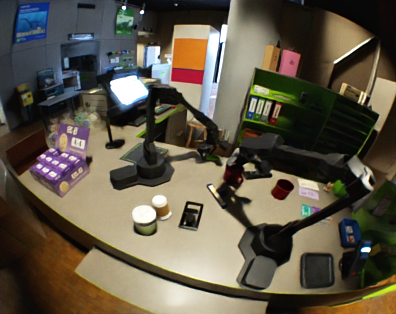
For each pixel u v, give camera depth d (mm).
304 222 361
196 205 680
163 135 1671
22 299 510
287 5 1235
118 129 1163
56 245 1157
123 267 619
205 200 709
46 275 860
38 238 1064
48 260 996
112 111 757
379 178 1627
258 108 1855
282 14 1383
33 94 3227
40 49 2586
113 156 898
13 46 1679
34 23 1727
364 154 1604
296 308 835
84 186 694
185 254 503
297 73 1943
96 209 605
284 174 897
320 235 563
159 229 575
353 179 220
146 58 8552
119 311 801
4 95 2275
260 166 548
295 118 2058
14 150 559
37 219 1275
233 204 701
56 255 1071
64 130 737
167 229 578
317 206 704
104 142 1009
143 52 8095
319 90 1679
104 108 1194
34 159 748
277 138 418
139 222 476
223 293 557
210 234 576
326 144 2009
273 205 706
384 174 1552
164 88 529
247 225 615
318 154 323
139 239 530
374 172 1626
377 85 1239
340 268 406
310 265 449
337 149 1977
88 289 900
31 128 3054
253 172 852
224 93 2524
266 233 498
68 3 2125
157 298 517
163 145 1028
